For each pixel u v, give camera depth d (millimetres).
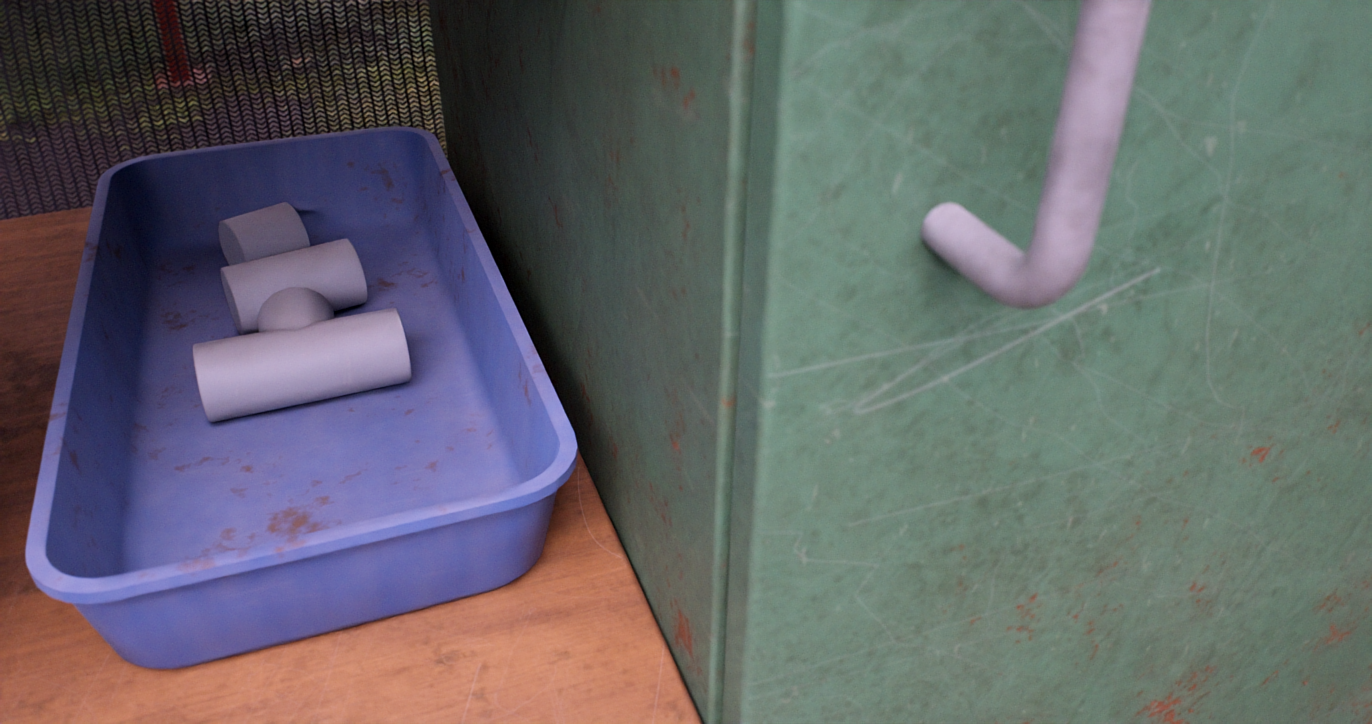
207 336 476
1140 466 285
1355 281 277
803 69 190
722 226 226
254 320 462
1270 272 263
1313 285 272
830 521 255
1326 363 291
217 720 308
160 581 287
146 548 364
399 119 756
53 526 306
